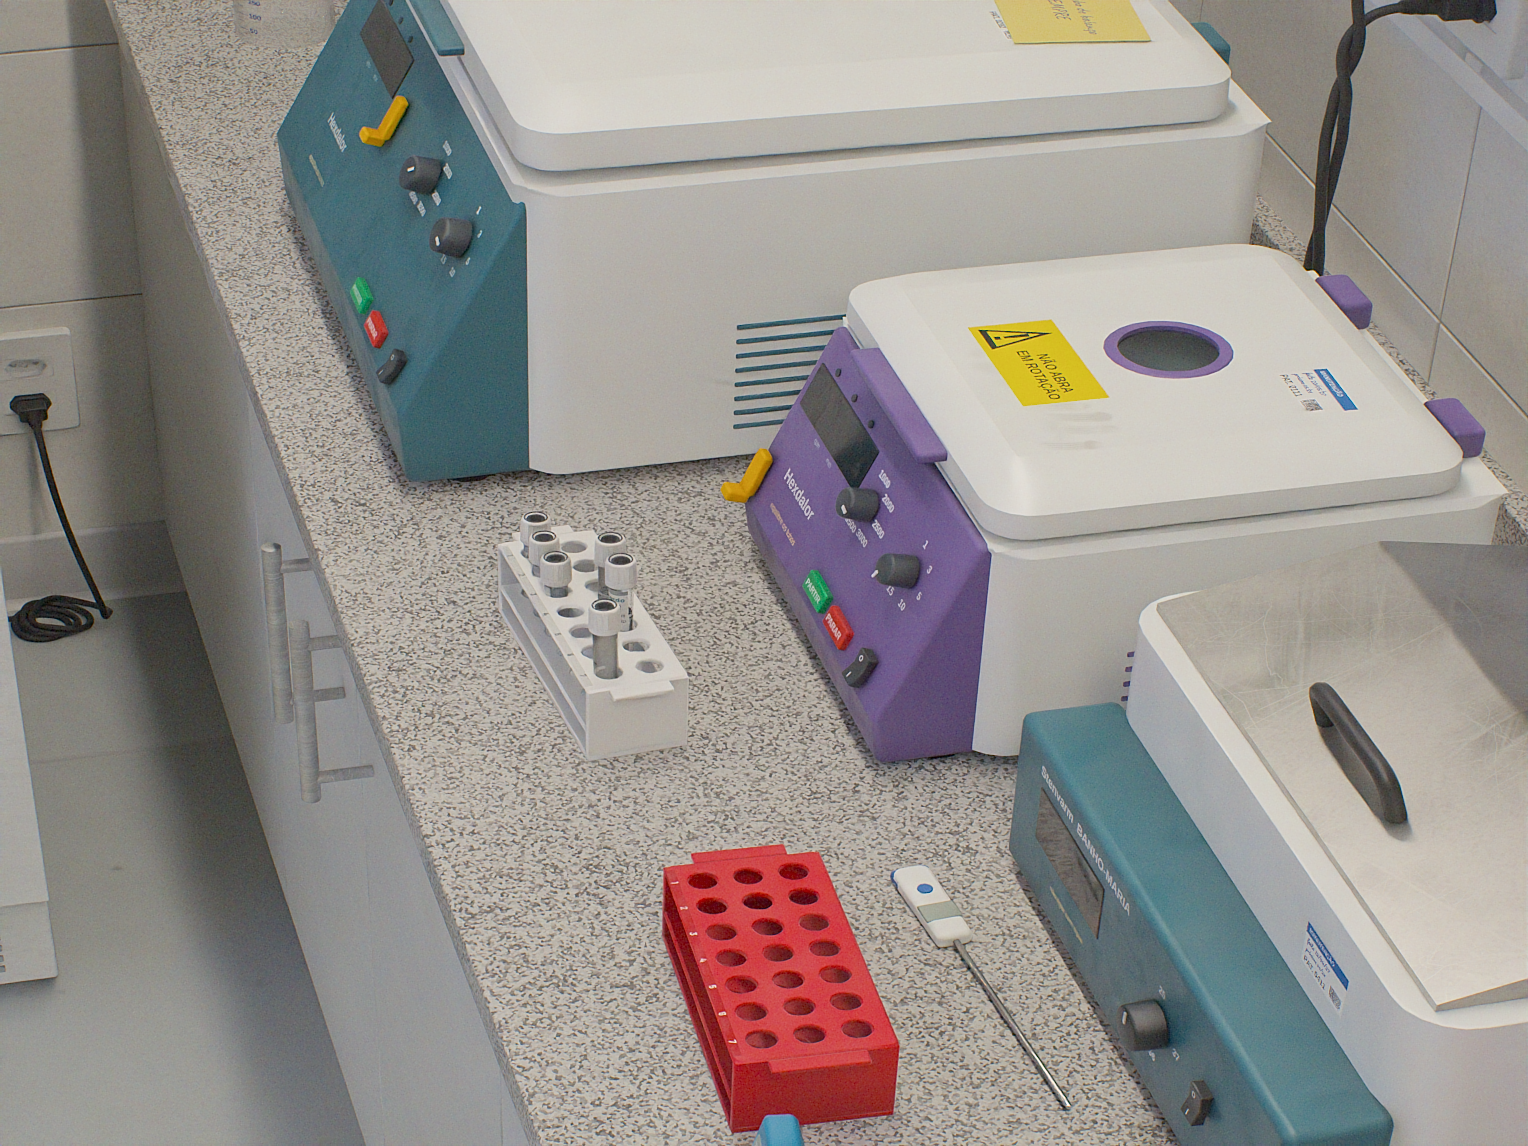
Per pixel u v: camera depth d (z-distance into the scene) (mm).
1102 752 1823
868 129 2091
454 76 2201
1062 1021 1824
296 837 2861
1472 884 1615
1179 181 2168
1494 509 1947
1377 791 1674
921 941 1874
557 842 1936
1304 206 2410
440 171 2198
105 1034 3022
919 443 1926
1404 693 1725
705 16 2147
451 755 1998
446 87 2223
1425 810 1658
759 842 1940
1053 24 2152
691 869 1836
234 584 2975
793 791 1978
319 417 2289
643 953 1862
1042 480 1876
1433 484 1919
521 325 2139
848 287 2165
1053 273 2053
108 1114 2941
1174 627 1795
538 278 2113
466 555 2162
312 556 2185
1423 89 2203
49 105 3176
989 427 1913
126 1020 3037
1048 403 1933
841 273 2156
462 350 2142
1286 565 1932
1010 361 1968
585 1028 1812
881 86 2088
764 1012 1792
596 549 2000
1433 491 1922
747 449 2232
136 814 3271
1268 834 1684
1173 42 2142
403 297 2199
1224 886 1736
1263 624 1784
